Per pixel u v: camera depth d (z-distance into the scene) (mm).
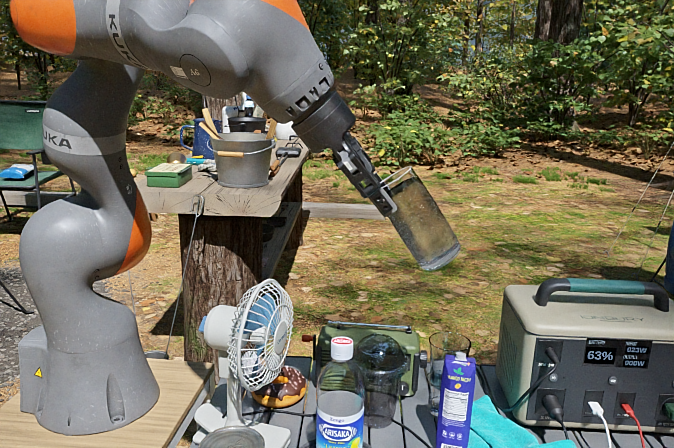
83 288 1099
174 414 1204
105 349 1137
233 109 3991
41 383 1178
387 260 3712
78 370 1128
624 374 966
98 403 1139
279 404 1040
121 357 1163
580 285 1011
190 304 2209
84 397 1132
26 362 1185
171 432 1150
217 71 661
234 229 2134
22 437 1125
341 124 734
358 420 846
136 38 758
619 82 11407
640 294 1011
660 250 4048
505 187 5979
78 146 992
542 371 972
